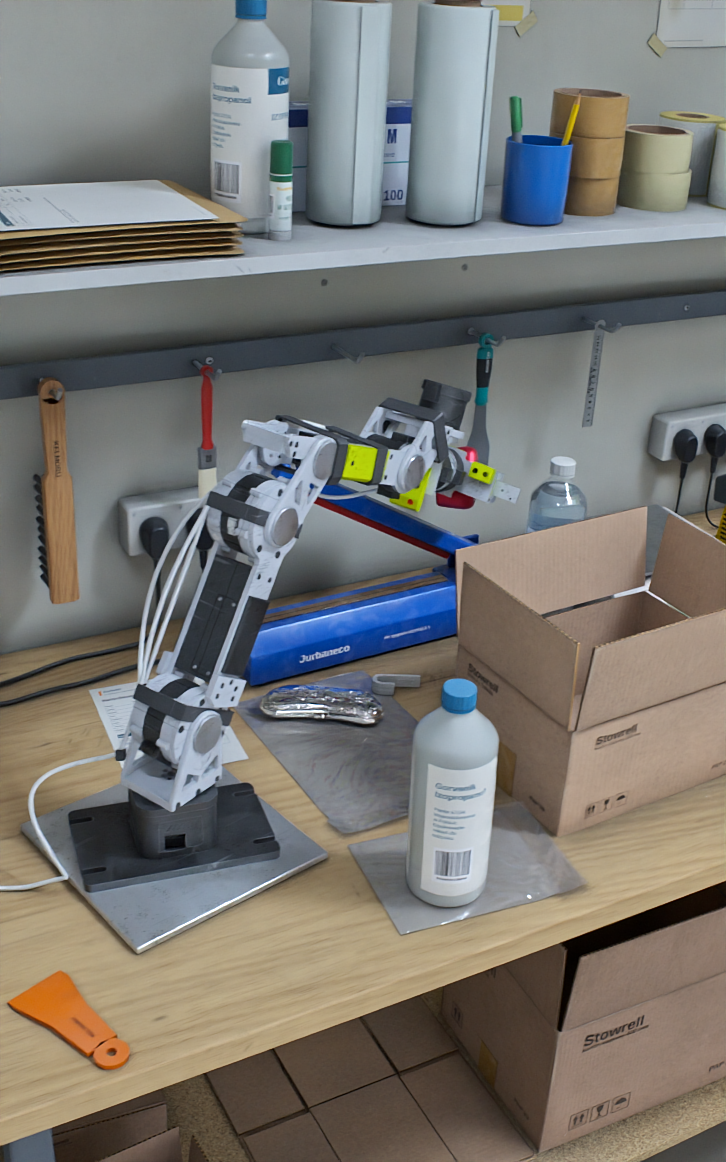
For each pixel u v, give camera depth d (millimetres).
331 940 1299
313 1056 2004
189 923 1298
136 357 1629
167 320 1669
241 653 1348
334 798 1507
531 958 1790
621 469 2163
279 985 1241
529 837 1460
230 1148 1855
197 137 1586
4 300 1558
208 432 1670
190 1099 1928
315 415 1835
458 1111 1924
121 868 1350
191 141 1584
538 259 1904
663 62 1862
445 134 1485
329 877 1383
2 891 1337
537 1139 1871
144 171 1572
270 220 1433
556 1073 1802
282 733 1619
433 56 1454
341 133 1456
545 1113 1836
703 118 1783
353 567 1982
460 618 1539
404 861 1413
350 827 1461
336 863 1404
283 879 1372
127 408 1694
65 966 1248
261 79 1385
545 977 1763
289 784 1526
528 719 1466
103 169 1548
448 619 1829
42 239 1276
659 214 1678
